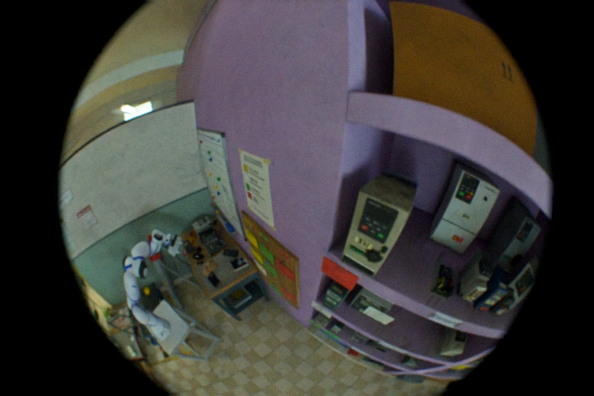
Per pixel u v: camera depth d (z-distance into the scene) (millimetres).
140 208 934
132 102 1802
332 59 222
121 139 605
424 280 316
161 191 1104
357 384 548
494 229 326
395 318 511
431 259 377
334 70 232
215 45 497
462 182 318
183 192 1309
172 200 1227
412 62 172
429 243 440
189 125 1130
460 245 355
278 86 338
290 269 641
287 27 237
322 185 363
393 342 393
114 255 634
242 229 972
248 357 844
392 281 338
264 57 326
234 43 388
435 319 220
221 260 1156
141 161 851
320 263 491
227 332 1063
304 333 1187
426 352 267
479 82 94
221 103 606
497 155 94
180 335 497
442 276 299
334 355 930
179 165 1193
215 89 619
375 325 501
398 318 506
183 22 591
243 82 432
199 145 1183
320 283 566
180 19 502
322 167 343
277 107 369
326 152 321
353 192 422
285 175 446
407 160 617
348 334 747
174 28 607
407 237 481
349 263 390
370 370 684
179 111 992
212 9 405
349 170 350
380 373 613
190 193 1378
